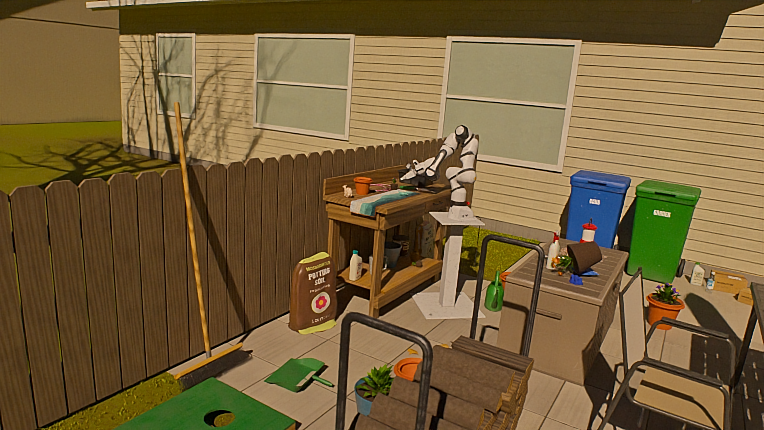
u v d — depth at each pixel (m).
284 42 7.830
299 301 3.486
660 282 5.083
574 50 5.634
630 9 5.280
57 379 2.400
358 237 4.455
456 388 2.172
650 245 5.037
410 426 1.908
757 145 4.885
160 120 9.774
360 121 7.340
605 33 5.459
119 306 2.620
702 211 5.249
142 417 2.439
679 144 5.259
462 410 1.994
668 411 2.207
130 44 9.904
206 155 9.231
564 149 5.879
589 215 5.289
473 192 6.599
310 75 7.675
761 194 4.934
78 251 2.380
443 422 1.880
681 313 4.365
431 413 2.059
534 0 5.792
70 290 2.380
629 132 5.495
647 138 5.415
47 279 2.278
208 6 8.572
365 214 3.614
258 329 3.563
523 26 5.904
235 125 8.695
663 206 4.884
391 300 3.927
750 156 4.932
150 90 9.786
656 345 3.738
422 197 3.982
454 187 3.924
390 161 4.665
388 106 7.044
